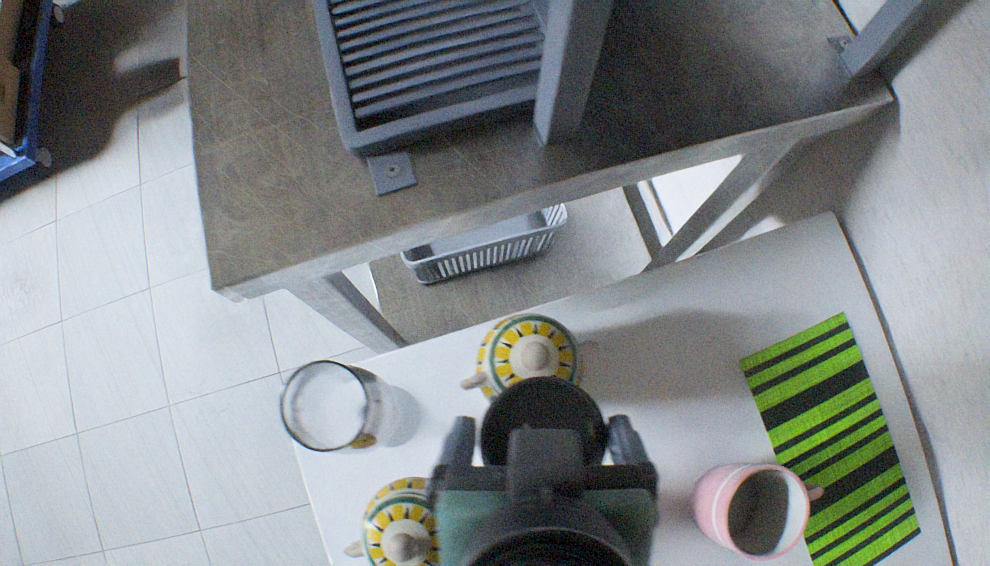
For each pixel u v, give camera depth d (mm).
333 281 497
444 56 403
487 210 408
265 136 402
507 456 275
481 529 174
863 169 535
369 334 708
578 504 181
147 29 1471
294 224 385
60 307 1234
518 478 189
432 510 228
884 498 503
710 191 895
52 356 1199
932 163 438
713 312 549
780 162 570
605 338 538
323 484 489
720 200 713
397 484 417
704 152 434
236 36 427
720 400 527
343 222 387
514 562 161
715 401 526
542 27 418
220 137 401
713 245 943
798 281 563
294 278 405
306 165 397
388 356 523
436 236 424
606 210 1155
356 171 398
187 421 1187
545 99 363
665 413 521
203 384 1212
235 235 381
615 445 259
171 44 1456
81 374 1194
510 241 966
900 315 538
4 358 1185
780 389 530
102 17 1483
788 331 548
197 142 399
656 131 418
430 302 1088
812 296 559
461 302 1091
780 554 402
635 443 252
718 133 421
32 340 1205
